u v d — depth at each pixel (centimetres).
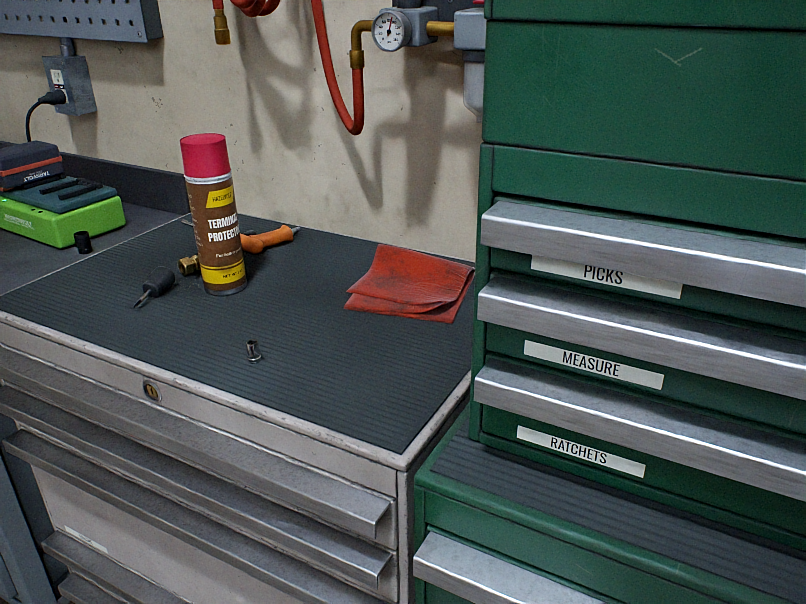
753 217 42.5
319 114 117.6
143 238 122.3
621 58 42.3
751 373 43.1
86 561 114.1
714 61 39.9
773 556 50.3
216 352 87.0
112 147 148.4
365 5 104.7
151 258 114.0
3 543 122.9
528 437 58.7
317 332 91.2
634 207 45.9
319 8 106.2
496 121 48.1
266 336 90.5
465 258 115.4
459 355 85.6
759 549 50.9
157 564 106.1
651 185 44.7
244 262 112.1
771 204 41.6
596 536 52.5
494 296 50.4
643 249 43.1
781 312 43.9
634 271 44.0
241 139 128.9
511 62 45.8
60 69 138.0
